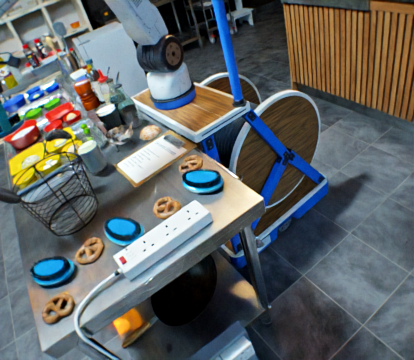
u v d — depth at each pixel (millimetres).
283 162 1340
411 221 1492
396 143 1943
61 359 1356
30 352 1411
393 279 1299
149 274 668
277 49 3583
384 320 1181
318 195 1651
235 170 1240
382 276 1324
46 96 1695
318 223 1631
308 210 1712
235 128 1375
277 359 1176
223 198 792
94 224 827
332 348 1156
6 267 1896
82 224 838
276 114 1246
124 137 1037
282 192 1524
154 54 1026
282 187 1505
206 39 4486
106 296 647
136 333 1152
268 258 1545
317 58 2256
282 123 1294
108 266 709
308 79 2476
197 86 1255
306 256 1502
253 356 962
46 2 3064
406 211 1544
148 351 1120
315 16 2046
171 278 698
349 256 1442
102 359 736
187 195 831
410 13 1516
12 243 2063
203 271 1268
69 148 1091
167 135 1055
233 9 4774
